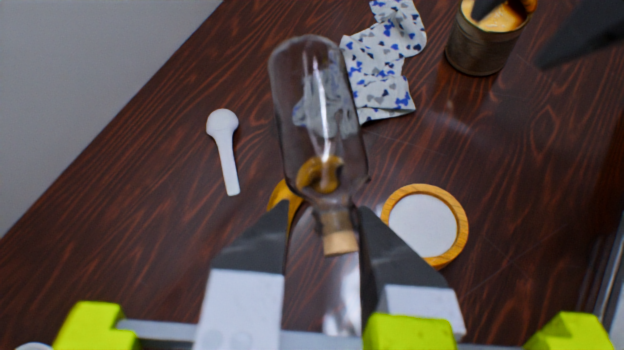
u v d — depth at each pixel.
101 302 0.443
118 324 0.123
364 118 0.506
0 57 0.396
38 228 0.489
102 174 0.517
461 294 0.417
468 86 0.534
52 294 0.451
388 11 0.603
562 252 0.428
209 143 0.525
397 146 0.501
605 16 0.110
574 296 0.407
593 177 0.463
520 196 0.459
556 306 0.404
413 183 0.477
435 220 0.420
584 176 0.464
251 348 0.107
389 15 0.567
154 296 0.441
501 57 0.508
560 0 0.589
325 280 0.434
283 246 0.152
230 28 0.617
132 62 0.542
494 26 0.483
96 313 0.122
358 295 0.424
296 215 0.471
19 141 0.452
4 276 0.465
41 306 0.446
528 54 0.550
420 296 0.126
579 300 0.405
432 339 0.104
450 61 0.546
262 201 0.482
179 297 0.438
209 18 0.631
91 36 0.471
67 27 0.441
